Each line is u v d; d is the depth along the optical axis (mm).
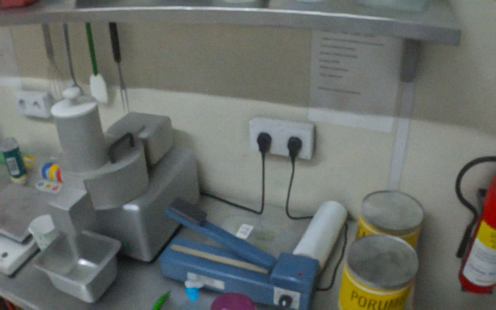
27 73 1379
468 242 955
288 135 1061
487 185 952
